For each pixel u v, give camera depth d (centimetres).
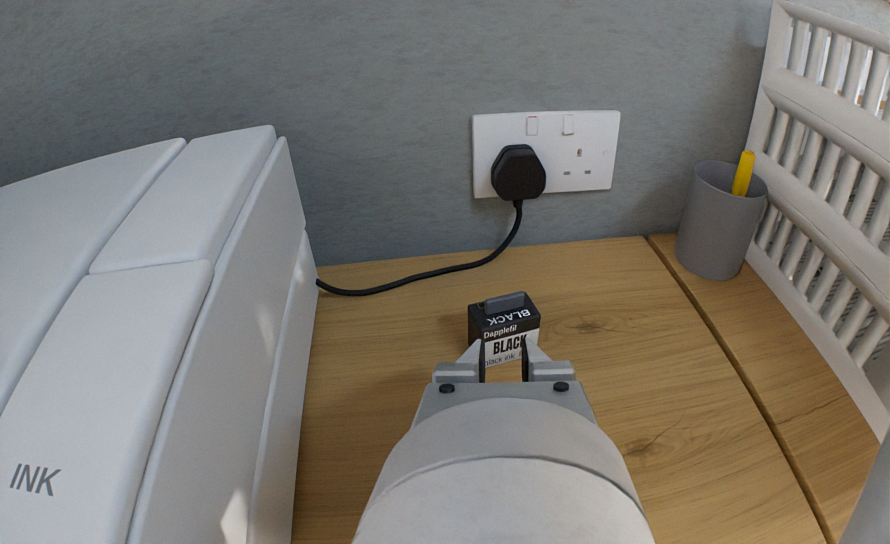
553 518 7.1
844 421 26.4
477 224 48.0
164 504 12.1
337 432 31.2
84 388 13.1
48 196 26.3
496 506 7.4
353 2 33.2
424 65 37.3
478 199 46.2
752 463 25.7
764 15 34.2
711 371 32.6
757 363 32.5
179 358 15.2
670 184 46.6
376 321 40.0
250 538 18.2
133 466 11.1
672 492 25.3
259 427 22.1
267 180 28.2
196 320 17.5
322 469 28.9
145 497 11.3
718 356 33.7
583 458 9.3
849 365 28.3
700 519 23.5
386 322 39.8
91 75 33.0
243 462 19.3
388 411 32.5
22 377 13.4
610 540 6.8
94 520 9.3
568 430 10.4
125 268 19.2
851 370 28.0
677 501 24.8
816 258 32.2
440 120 40.6
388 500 9.1
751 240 41.9
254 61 35.3
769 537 21.3
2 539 8.2
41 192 27.3
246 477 19.2
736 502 23.8
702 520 23.4
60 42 30.2
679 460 27.1
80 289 17.7
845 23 23.0
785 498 23.0
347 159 42.2
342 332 39.1
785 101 33.0
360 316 40.6
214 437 16.9
